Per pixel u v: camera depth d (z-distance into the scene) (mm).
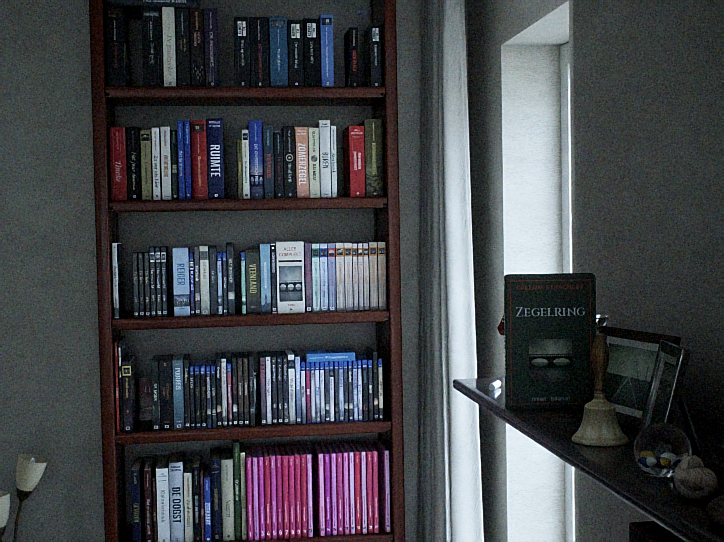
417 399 3085
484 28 2876
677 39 1680
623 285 1930
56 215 2914
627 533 1940
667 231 1735
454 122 2693
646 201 1817
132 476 2740
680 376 1360
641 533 1334
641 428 1459
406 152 3052
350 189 2797
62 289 2924
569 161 2689
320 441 3047
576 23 2145
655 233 1783
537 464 2771
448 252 2682
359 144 2796
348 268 2790
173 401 2736
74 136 2913
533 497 2773
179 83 2719
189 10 2752
